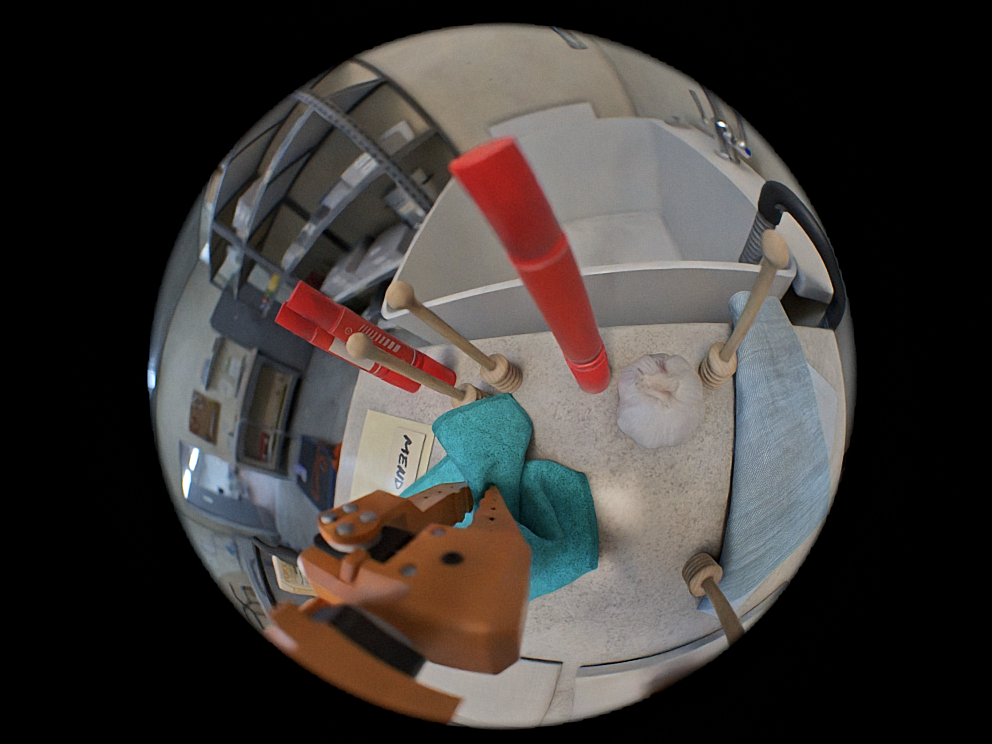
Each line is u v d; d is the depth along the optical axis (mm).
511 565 51
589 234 584
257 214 611
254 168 427
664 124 212
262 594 480
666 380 89
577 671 63
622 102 414
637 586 90
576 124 333
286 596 734
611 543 110
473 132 722
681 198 318
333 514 57
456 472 170
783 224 77
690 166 211
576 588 106
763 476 65
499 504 100
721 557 65
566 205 581
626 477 122
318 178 832
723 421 103
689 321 197
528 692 59
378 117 552
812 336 65
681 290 159
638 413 101
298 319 119
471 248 463
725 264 117
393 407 229
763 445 72
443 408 199
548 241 54
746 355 93
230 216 599
